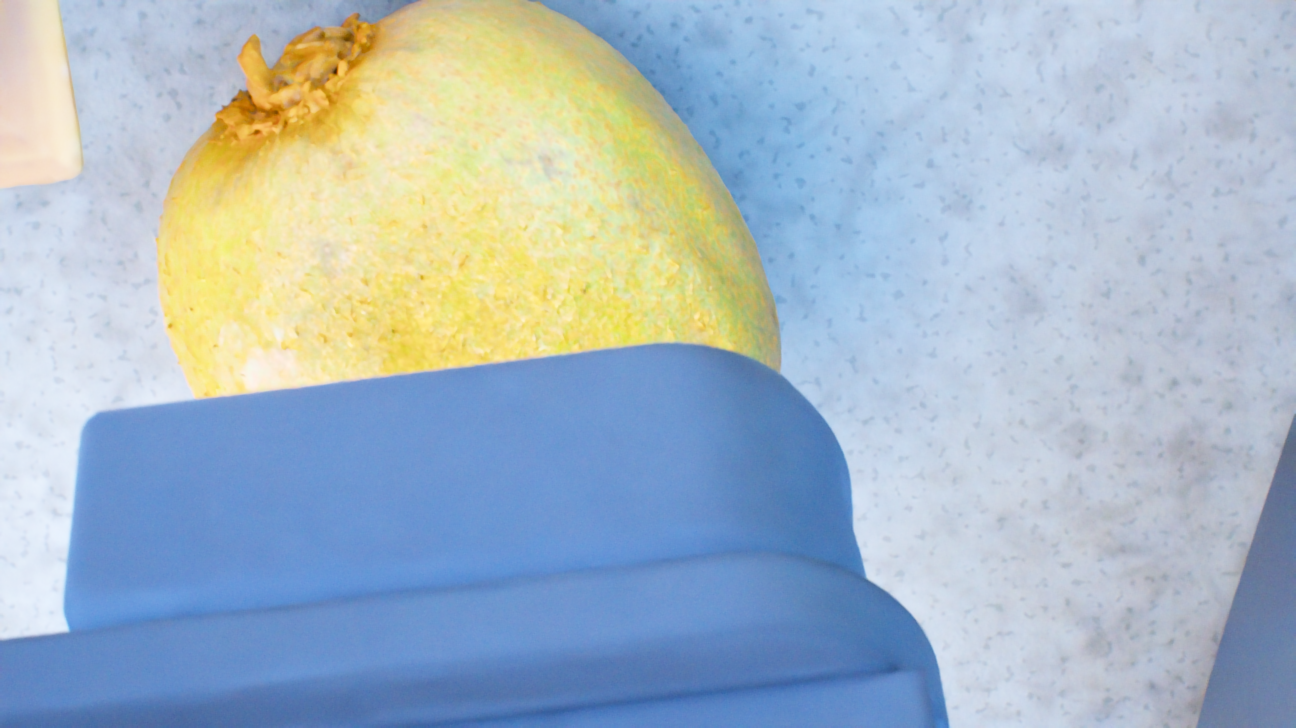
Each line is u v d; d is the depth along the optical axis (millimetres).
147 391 284
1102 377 288
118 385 284
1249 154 278
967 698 304
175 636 73
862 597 73
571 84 241
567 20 250
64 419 285
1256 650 284
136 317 281
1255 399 290
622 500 77
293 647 72
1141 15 272
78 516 79
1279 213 281
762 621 71
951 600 299
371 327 236
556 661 71
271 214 238
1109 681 304
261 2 268
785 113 275
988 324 285
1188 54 274
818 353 286
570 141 238
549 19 247
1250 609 288
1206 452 292
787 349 285
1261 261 283
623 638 71
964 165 278
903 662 72
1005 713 305
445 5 245
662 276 241
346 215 236
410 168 236
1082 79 274
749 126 275
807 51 272
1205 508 295
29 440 286
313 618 73
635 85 249
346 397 82
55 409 285
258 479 80
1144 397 289
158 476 80
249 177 241
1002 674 303
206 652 72
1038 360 287
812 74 273
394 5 268
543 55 241
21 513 290
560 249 236
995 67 273
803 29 271
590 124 240
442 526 77
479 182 235
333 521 78
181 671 72
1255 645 285
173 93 271
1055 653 302
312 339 238
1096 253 282
